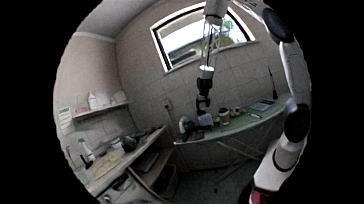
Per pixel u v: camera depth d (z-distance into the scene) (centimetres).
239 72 64.7
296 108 8.8
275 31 6.9
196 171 98.0
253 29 46.5
